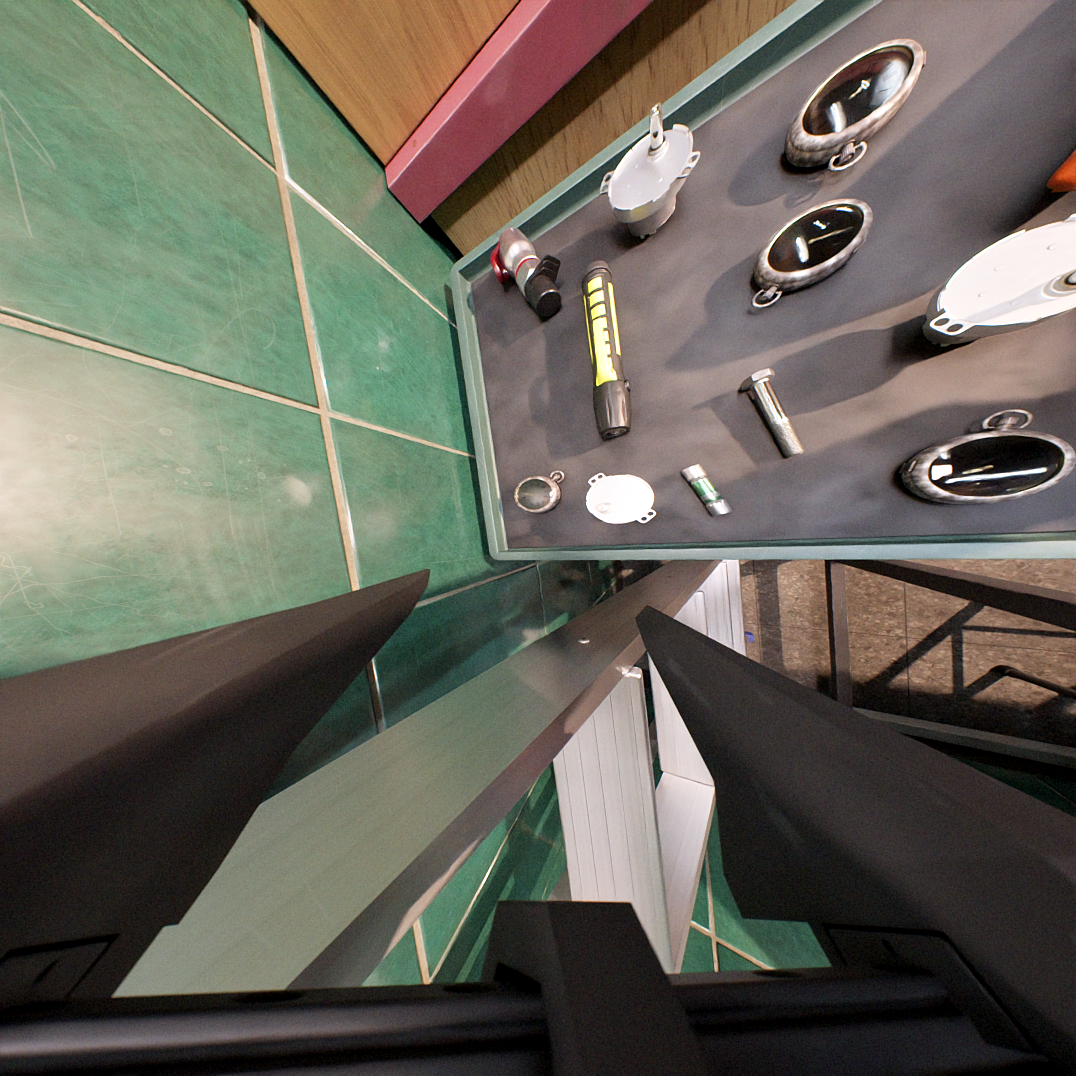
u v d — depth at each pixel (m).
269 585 0.147
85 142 0.110
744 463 0.190
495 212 0.264
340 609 0.053
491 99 0.190
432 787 0.093
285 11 0.161
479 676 0.159
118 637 0.107
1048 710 0.591
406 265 0.248
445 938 0.225
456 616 0.266
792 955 0.341
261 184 0.159
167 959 0.059
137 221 0.119
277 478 0.154
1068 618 0.240
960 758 0.580
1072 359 0.126
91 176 0.110
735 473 0.193
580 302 0.231
